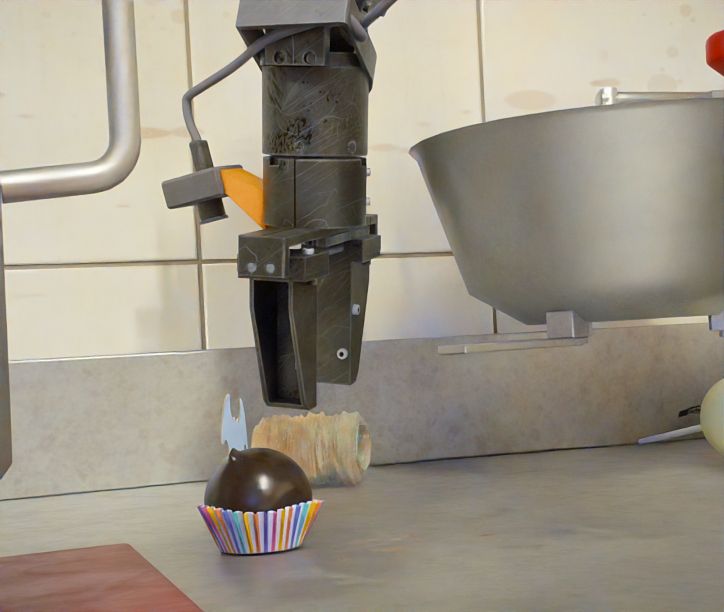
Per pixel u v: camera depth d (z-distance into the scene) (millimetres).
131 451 771
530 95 890
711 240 607
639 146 589
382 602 392
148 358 777
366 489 694
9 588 411
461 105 873
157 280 800
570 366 868
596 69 907
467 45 876
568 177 601
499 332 874
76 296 784
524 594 393
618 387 879
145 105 804
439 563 454
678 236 602
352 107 674
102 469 765
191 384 785
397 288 851
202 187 703
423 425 832
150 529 585
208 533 561
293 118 668
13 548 554
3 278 380
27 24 783
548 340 619
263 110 685
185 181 706
